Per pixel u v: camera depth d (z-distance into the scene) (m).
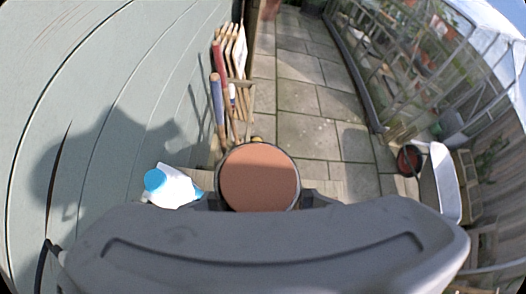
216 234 0.066
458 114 1.669
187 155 0.593
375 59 1.896
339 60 2.153
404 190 1.342
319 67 1.949
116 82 0.178
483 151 1.164
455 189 0.812
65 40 0.063
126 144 0.227
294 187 0.122
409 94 2.273
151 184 0.186
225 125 1.115
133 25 0.173
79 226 0.102
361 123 1.632
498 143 0.802
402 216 0.062
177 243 0.057
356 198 1.234
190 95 0.546
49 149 0.070
